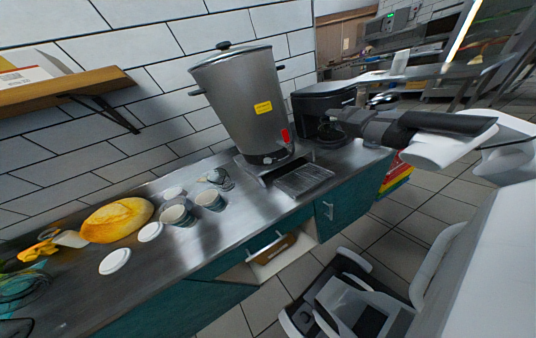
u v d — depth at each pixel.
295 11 0.612
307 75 0.802
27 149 0.481
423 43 2.481
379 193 1.125
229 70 0.338
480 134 0.201
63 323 0.364
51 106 0.441
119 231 0.530
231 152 0.831
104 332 0.394
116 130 0.558
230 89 0.369
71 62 0.427
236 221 0.494
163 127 0.624
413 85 2.697
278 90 0.426
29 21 0.365
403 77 1.448
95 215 0.558
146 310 0.431
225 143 0.801
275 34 0.626
